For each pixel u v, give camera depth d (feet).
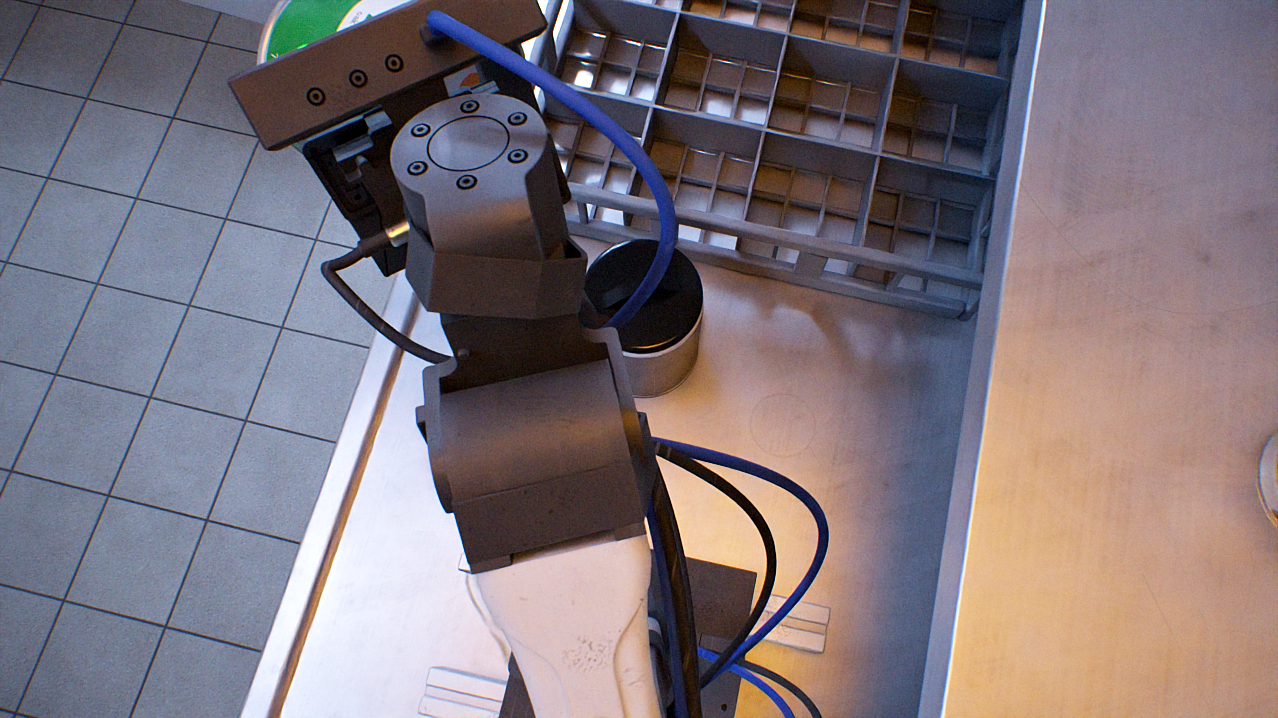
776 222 3.245
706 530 2.926
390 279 6.248
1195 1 1.370
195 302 6.195
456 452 1.094
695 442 3.010
